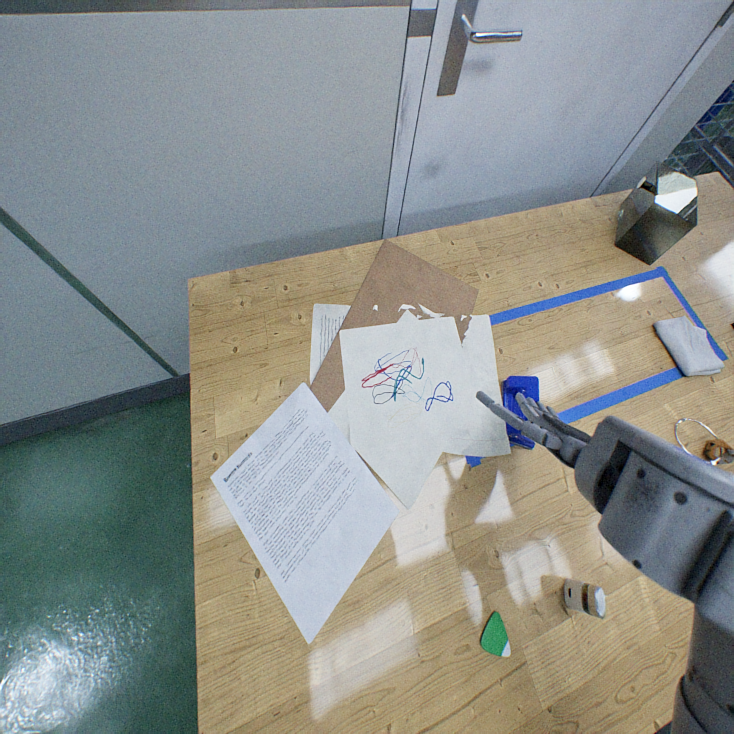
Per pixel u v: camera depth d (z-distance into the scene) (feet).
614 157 3.436
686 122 3.385
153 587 3.369
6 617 3.149
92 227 2.140
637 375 2.190
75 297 2.524
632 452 0.946
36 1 1.331
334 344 2.008
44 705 2.941
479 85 2.279
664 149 3.628
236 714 1.309
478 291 2.307
